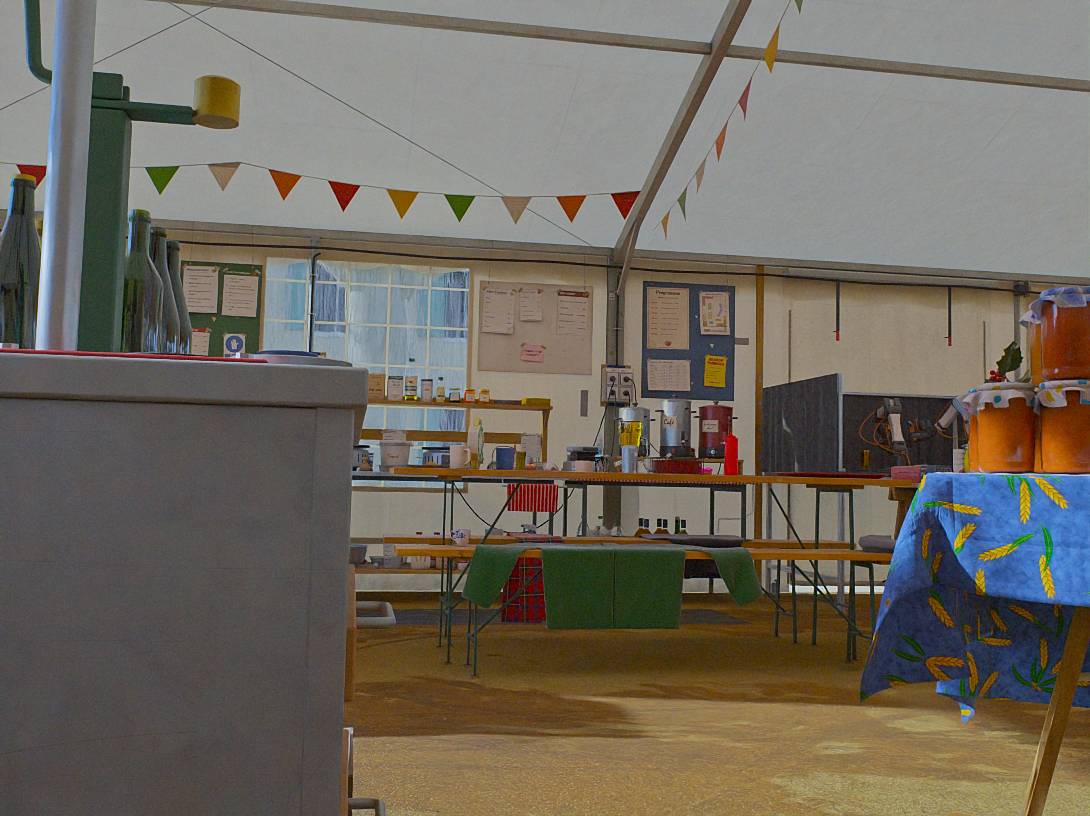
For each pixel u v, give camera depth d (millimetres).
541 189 6505
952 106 5872
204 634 803
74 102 903
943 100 5823
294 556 819
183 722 796
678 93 5718
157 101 5582
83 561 792
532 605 4692
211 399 805
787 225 6984
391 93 5599
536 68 5472
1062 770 2812
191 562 805
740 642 4932
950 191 6655
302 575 819
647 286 7236
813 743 3044
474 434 4406
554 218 6833
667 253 7238
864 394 7300
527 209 6717
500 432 7011
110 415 802
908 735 3170
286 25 5123
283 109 5688
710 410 6768
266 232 6767
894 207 6799
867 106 5851
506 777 2626
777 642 4979
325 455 827
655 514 7157
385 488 6842
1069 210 6913
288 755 808
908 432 6673
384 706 3402
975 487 1753
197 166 6140
